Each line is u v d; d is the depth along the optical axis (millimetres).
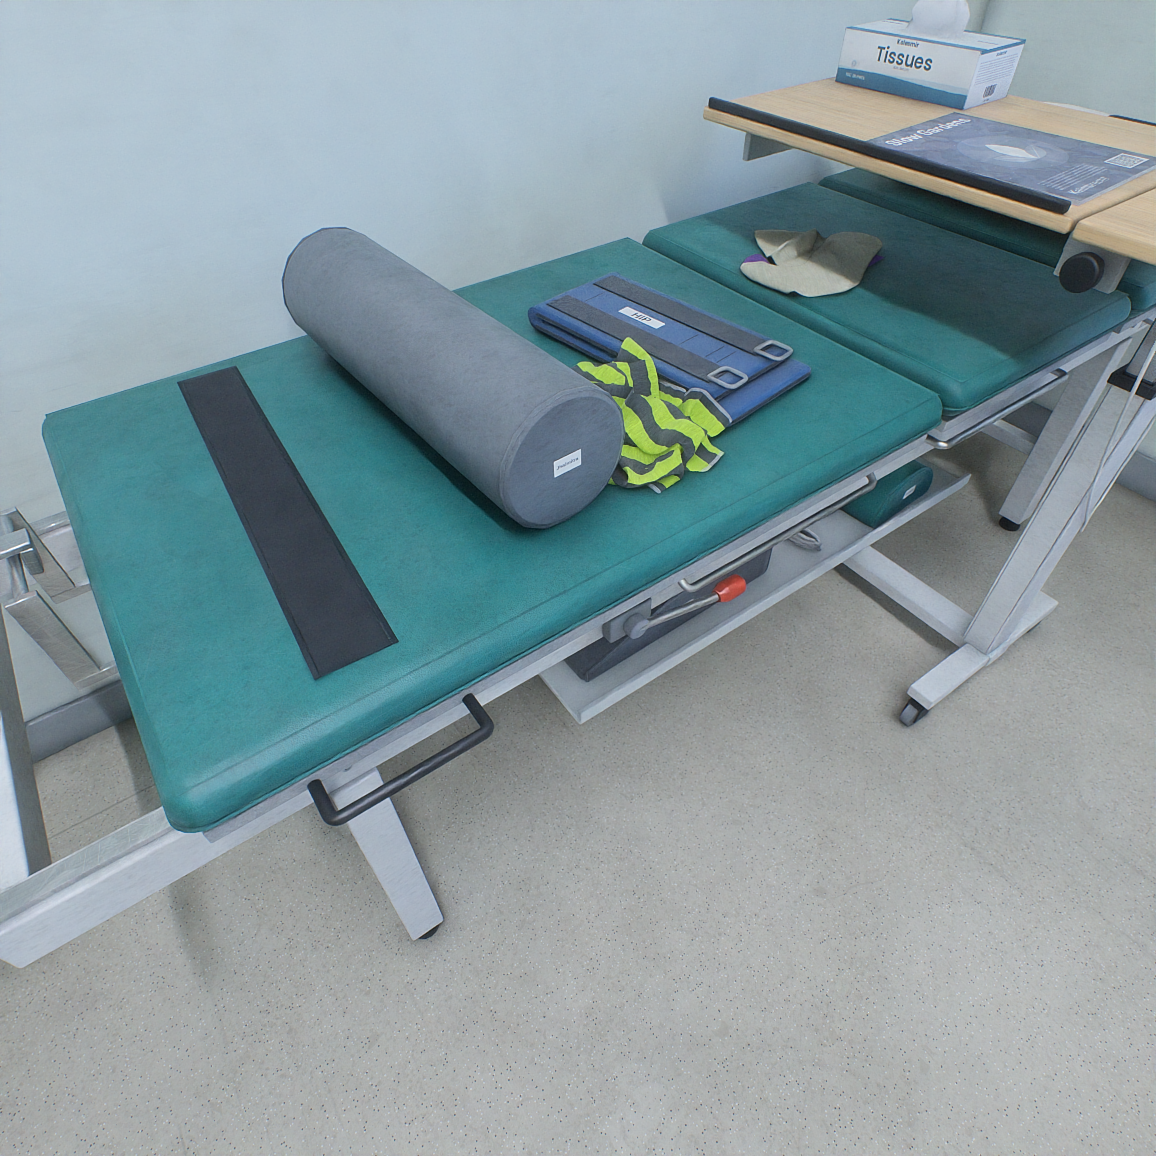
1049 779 1220
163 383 932
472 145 1097
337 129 979
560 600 667
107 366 984
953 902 1084
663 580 757
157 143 875
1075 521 1069
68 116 815
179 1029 984
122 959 1046
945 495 1376
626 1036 970
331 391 910
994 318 1019
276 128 937
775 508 783
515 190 1180
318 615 646
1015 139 918
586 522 733
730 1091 926
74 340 944
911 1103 914
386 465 804
